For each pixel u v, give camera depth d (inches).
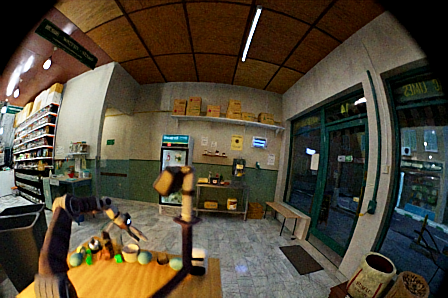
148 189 136.60
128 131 125.82
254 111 128.19
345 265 44.29
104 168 130.53
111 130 124.17
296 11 26.33
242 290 47.38
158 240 78.60
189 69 96.99
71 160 80.38
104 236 13.56
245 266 63.27
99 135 80.84
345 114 91.56
